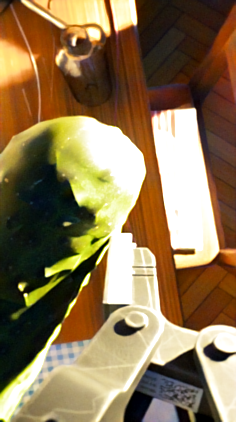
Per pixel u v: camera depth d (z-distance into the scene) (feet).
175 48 3.888
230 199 3.710
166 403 1.237
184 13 3.911
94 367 0.239
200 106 2.481
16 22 1.429
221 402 0.216
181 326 1.288
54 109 1.389
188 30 3.892
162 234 1.321
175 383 0.261
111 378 0.231
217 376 0.231
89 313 1.314
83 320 1.313
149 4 3.945
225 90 3.810
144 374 0.269
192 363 0.258
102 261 1.327
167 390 0.269
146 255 0.377
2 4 1.413
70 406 0.199
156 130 2.319
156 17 3.929
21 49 1.418
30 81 1.405
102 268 1.325
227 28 1.726
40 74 1.404
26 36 1.421
